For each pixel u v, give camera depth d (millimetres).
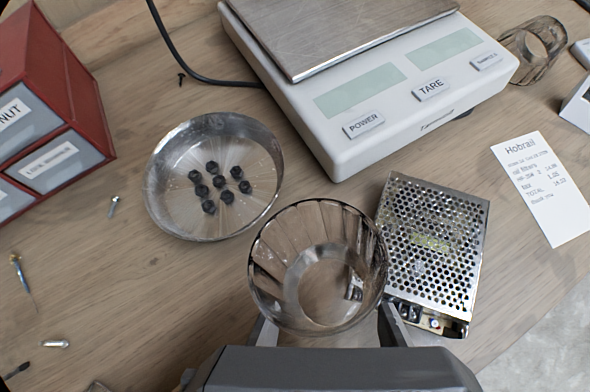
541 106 355
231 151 345
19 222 343
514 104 359
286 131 366
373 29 324
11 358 273
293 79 303
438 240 261
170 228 288
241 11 356
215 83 401
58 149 310
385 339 153
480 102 345
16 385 260
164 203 321
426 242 267
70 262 316
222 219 311
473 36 330
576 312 1039
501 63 311
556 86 368
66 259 318
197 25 467
